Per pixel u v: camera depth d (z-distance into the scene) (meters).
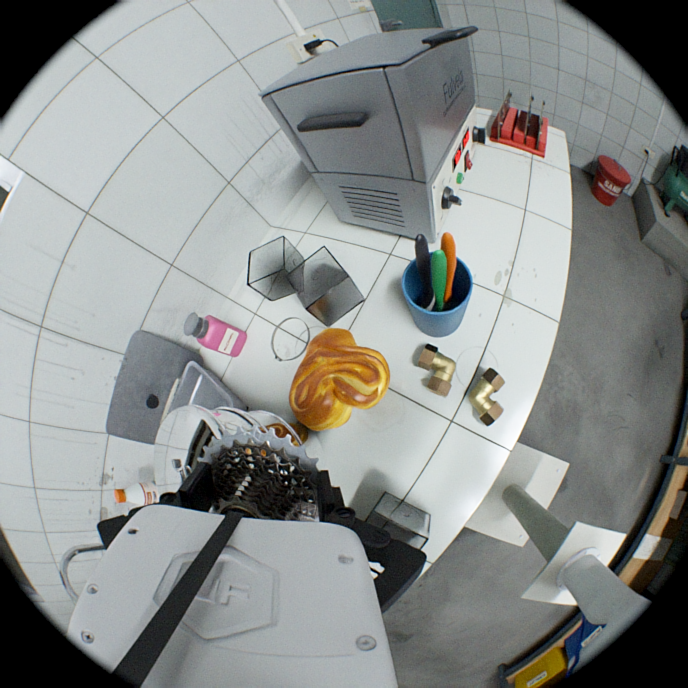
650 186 0.490
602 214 0.882
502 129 0.348
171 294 0.407
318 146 0.265
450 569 0.779
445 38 0.104
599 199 0.884
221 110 0.290
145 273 0.343
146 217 0.299
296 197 0.542
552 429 0.819
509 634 0.435
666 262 0.580
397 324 0.365
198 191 0.357
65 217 0.173
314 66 0.170
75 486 0.268
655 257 0.641
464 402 0.301
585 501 0.617
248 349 0.457
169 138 0.253
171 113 0.225
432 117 0.187
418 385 0.330
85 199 0.190
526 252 0.315
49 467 0.209
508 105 0.343
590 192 0.937
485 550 0.755
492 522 0.789
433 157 0.230
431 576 0.797
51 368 0.219
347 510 0.112
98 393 0.320
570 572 0.193
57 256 0.185
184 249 0.392
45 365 0.207
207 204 0.386
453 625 0.614
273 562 0.058
